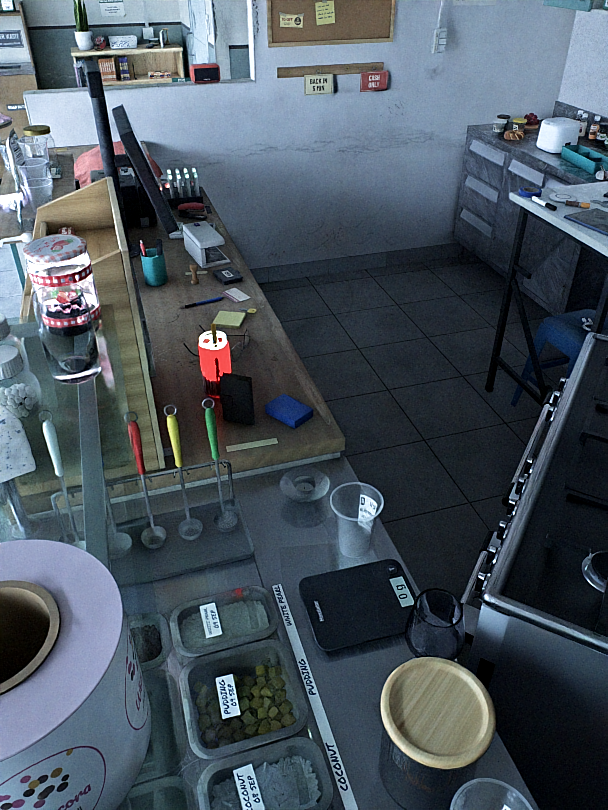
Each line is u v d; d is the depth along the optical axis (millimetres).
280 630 1076
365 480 2614
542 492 1283
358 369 3277
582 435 1382
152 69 5888
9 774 359
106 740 411
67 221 1380
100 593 437
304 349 3434
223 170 3628
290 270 4095
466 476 2633
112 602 432
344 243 4108
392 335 3552
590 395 1551
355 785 880
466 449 2770
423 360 3345
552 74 3889
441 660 850
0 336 843
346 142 3747
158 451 1296
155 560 1193
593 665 1026
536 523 1216
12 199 2026
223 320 1810
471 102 3836
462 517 2448
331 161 3784
